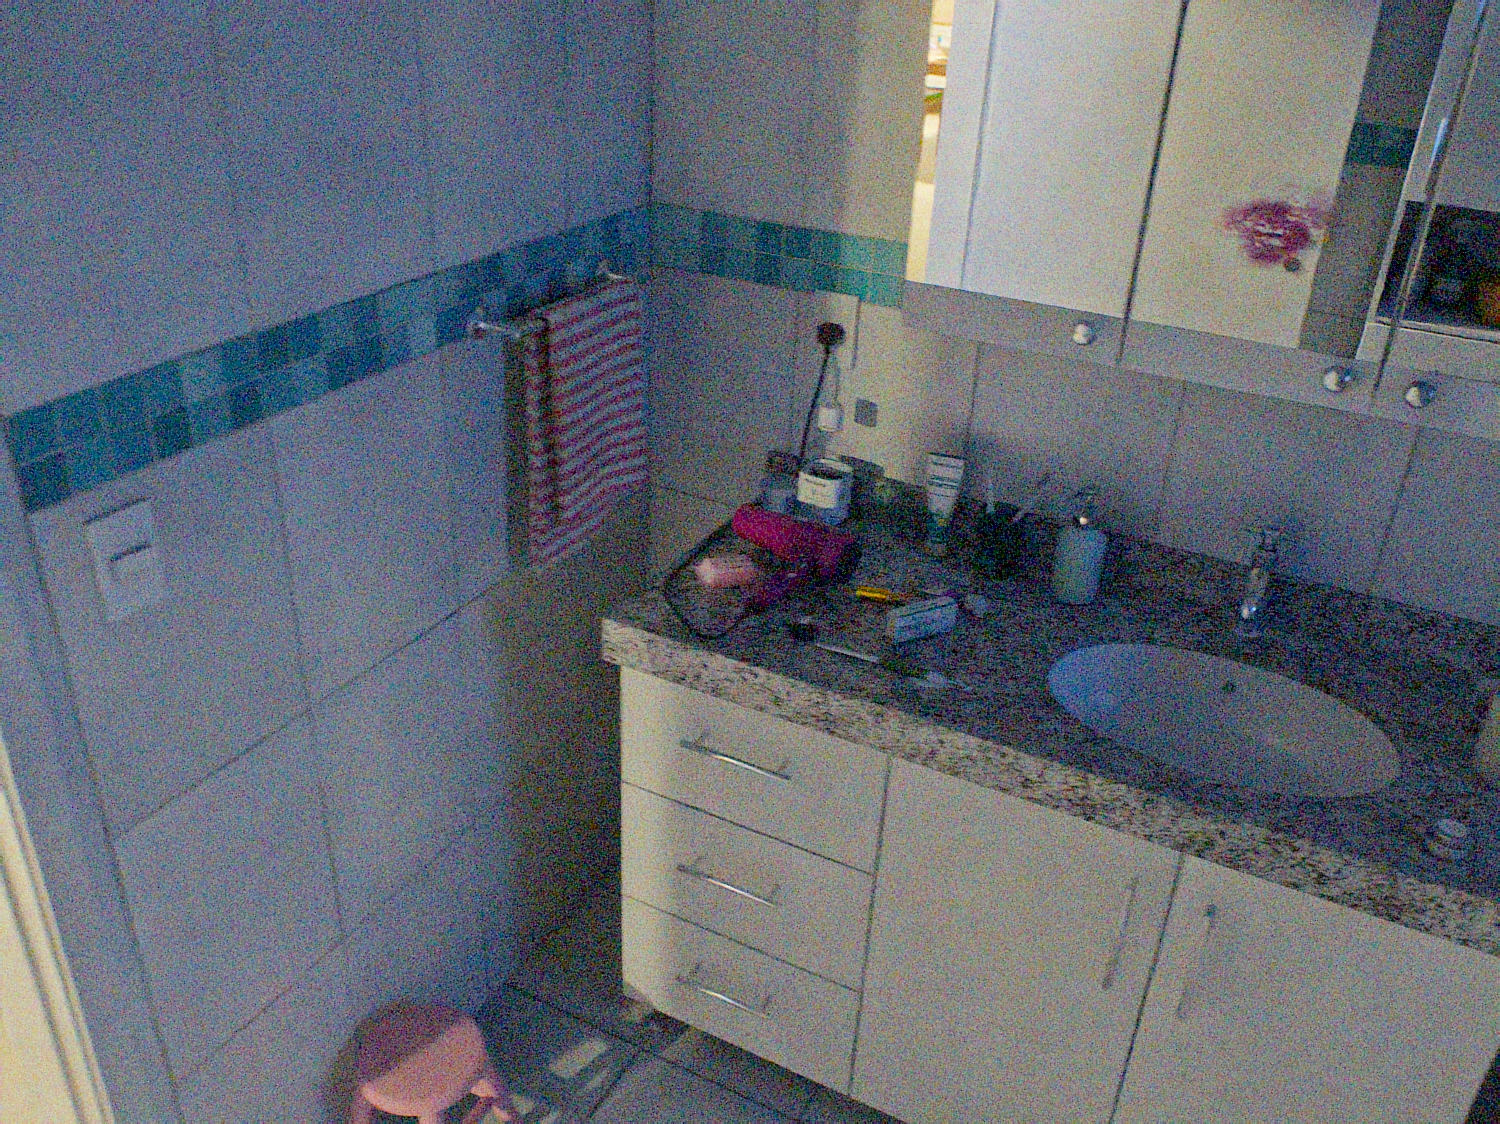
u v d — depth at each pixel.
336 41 1.391
